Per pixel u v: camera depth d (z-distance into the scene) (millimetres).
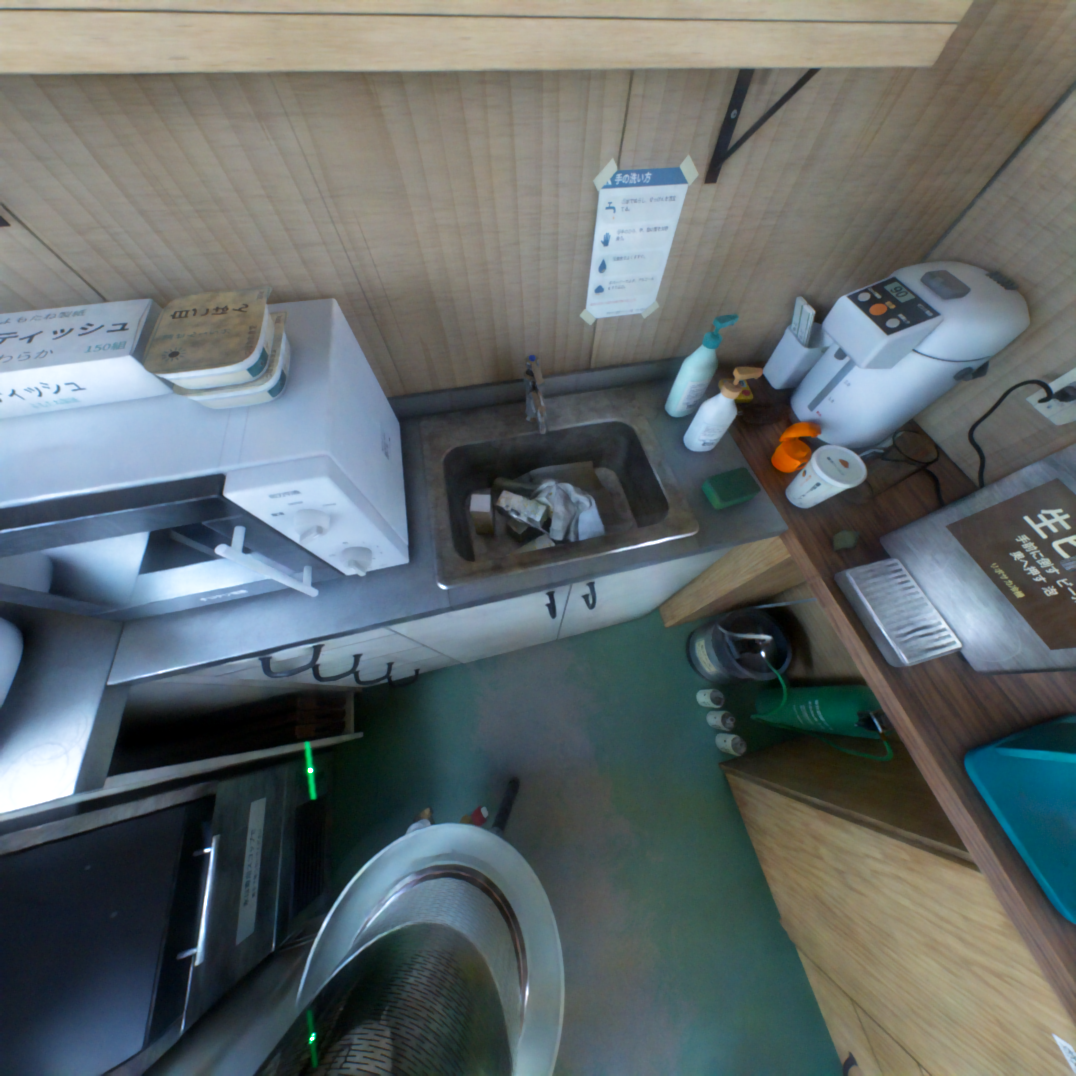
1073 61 512
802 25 289
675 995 998
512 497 763
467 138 431
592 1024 967
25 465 354
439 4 240
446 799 1181
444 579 595
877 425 672
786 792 911
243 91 363
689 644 1402
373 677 1100
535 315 650
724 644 1132
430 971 488
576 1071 929
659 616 1496
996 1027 516
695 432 708
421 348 652
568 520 769
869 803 728
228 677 695
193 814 688
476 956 556
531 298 621
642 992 998
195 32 227
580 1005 982
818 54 306
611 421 783
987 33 463
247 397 387
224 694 812
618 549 633
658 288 657
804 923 921
